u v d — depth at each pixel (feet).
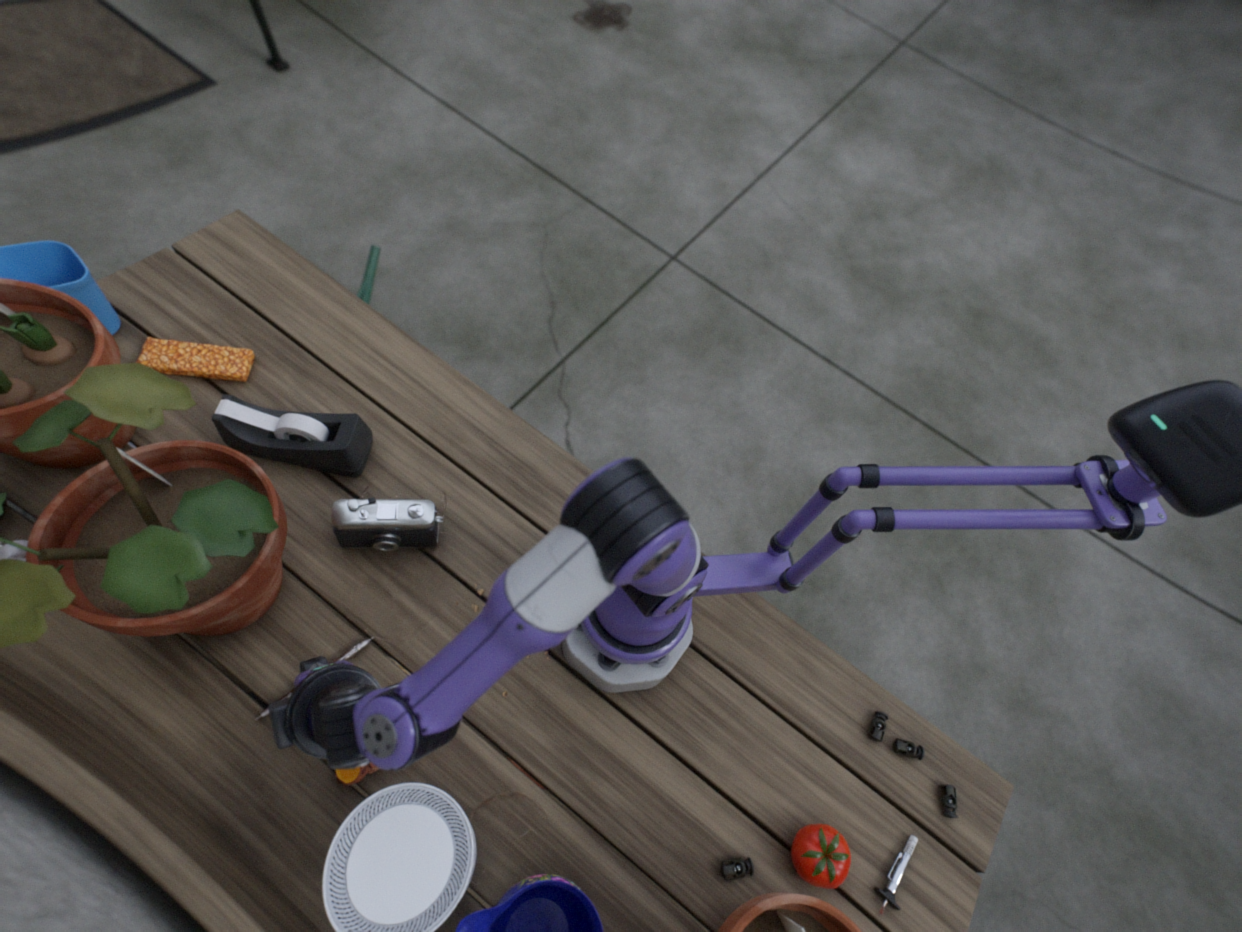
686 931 2.323
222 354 2.971
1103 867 5.410
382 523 2.552
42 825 1.864
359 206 7.213
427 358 3.189
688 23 9.762
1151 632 6.420
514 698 2.565
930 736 2.762
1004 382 7.581
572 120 8.407
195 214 6.810
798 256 7.971
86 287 2.744
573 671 2.673
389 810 1.923
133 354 2.956
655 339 7.059
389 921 1.815
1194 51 11.157
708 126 8.791
